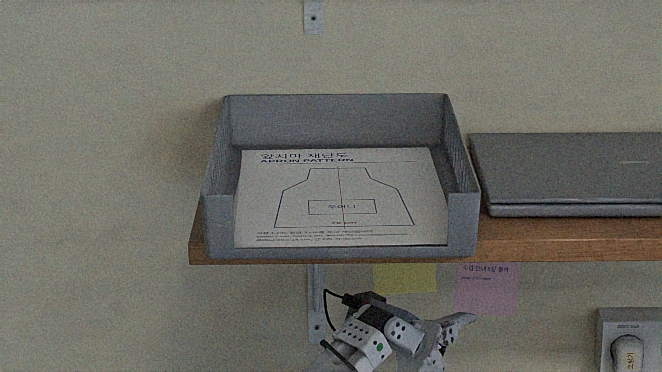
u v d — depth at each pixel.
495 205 1.335
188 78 1.543
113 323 1.643
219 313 1.639
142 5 1.516
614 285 1.630
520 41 1.532
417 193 1.387
